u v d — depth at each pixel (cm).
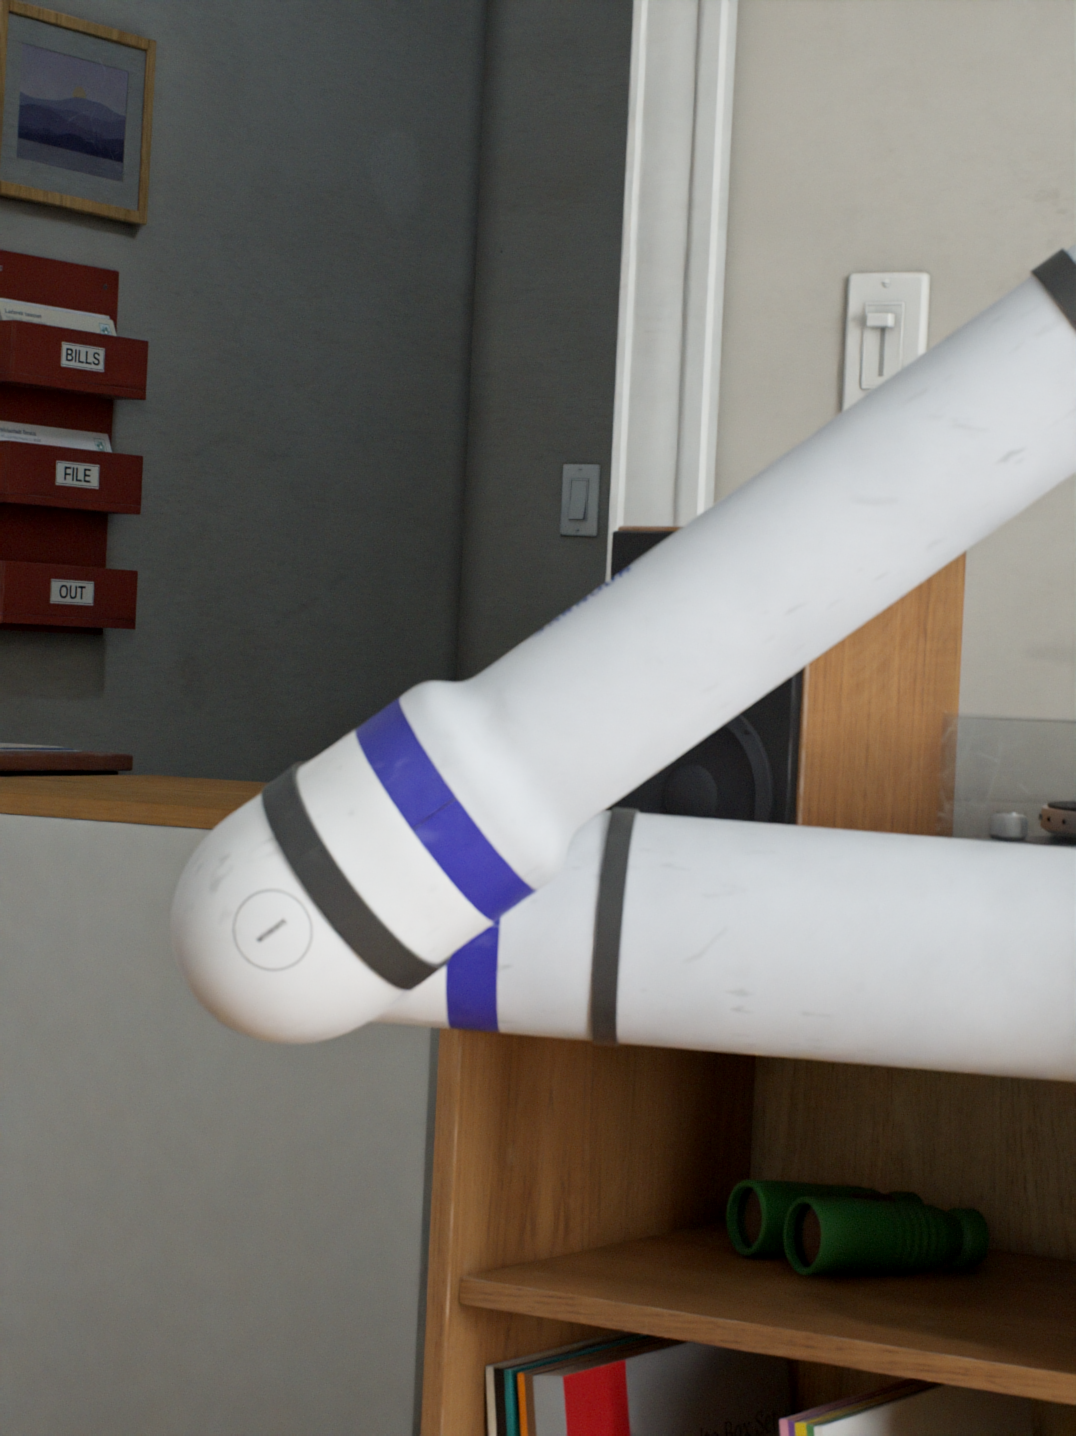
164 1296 348.6
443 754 162.6
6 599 472.7
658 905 175.3
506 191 571.1
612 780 164.6
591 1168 253.8
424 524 565.3
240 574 525.6
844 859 176.4
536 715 163.2
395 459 557.7
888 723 246.2
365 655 553.4
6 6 472.9
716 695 163.7
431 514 566.8
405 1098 335.6
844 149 279.2
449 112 565.7
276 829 163.9
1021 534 270.6
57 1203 354.8
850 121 278.9
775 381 282.2
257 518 528.4
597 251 561.8
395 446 557.5
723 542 163.0
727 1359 258.6
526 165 569.2
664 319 286.2
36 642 487.7
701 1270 247.1
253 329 525.4
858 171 278.5
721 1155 269.7
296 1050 341.5
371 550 553.4
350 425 547.1
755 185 283.5
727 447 284.5
